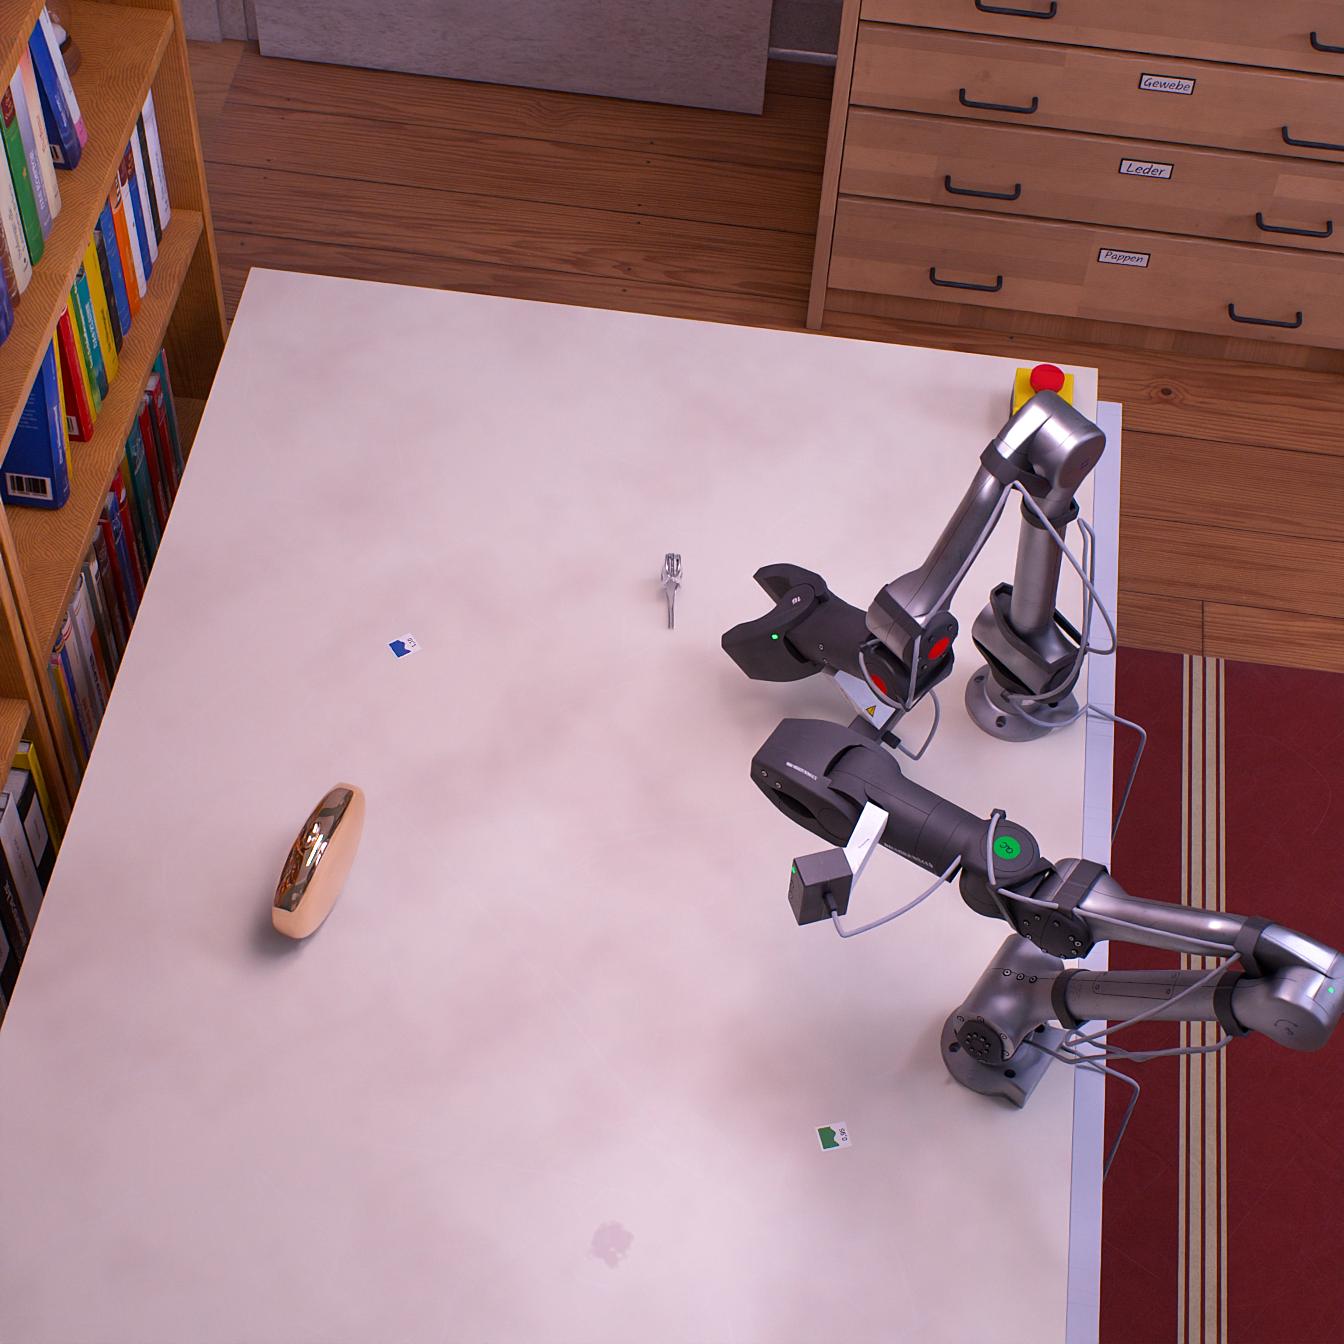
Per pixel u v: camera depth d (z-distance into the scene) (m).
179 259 3.094
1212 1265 3.226
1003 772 2.681
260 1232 2.328
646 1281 2.316
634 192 4.403
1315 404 4.167
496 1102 2.419
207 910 2.534
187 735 2.663
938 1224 2.364
